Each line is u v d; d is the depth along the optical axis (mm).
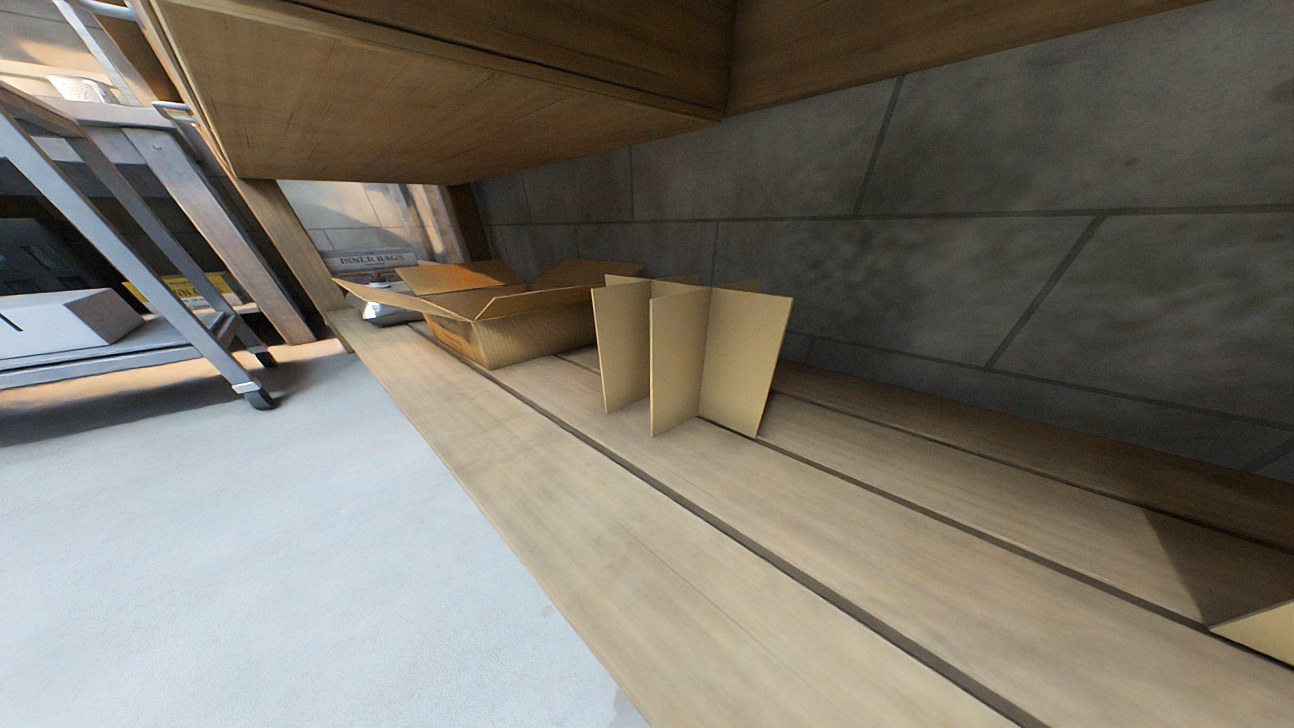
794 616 217
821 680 187
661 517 292
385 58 258
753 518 288
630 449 379
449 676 319
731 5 389
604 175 761
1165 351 353
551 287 789
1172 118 294
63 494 553
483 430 421
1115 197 331
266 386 918
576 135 501
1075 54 311
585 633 211
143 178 1157
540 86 318
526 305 528
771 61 397
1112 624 209
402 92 324
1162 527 271
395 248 1428
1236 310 315
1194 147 293
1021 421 412
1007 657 194
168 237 805
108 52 1063
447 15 256
